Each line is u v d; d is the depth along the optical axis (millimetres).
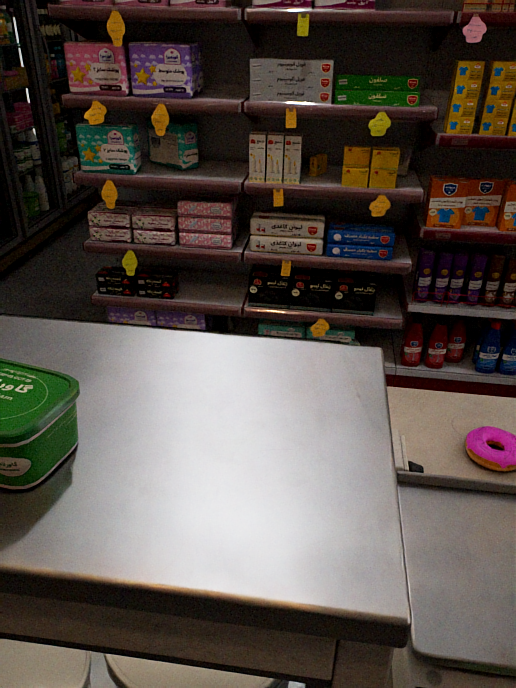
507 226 2302
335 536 416
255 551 403
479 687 600
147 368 607
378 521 429
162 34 2471
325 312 2601
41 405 447
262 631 403
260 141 2267
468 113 2119
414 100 2117
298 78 2135
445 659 597
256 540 412
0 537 411
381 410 549
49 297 3596
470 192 2307
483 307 2491
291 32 2398
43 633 443
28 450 430
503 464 1002
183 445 501
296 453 494
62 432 464
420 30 2331
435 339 2604
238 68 2495
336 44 2397
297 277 2572
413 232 2502
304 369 610
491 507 778
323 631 374
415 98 2113
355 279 2564
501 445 1057
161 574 386
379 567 394
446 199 2280
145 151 2733
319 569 391
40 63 3983
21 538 411
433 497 792
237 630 406
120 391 570
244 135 2631
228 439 508
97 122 2252
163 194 2826
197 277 2922
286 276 2580
